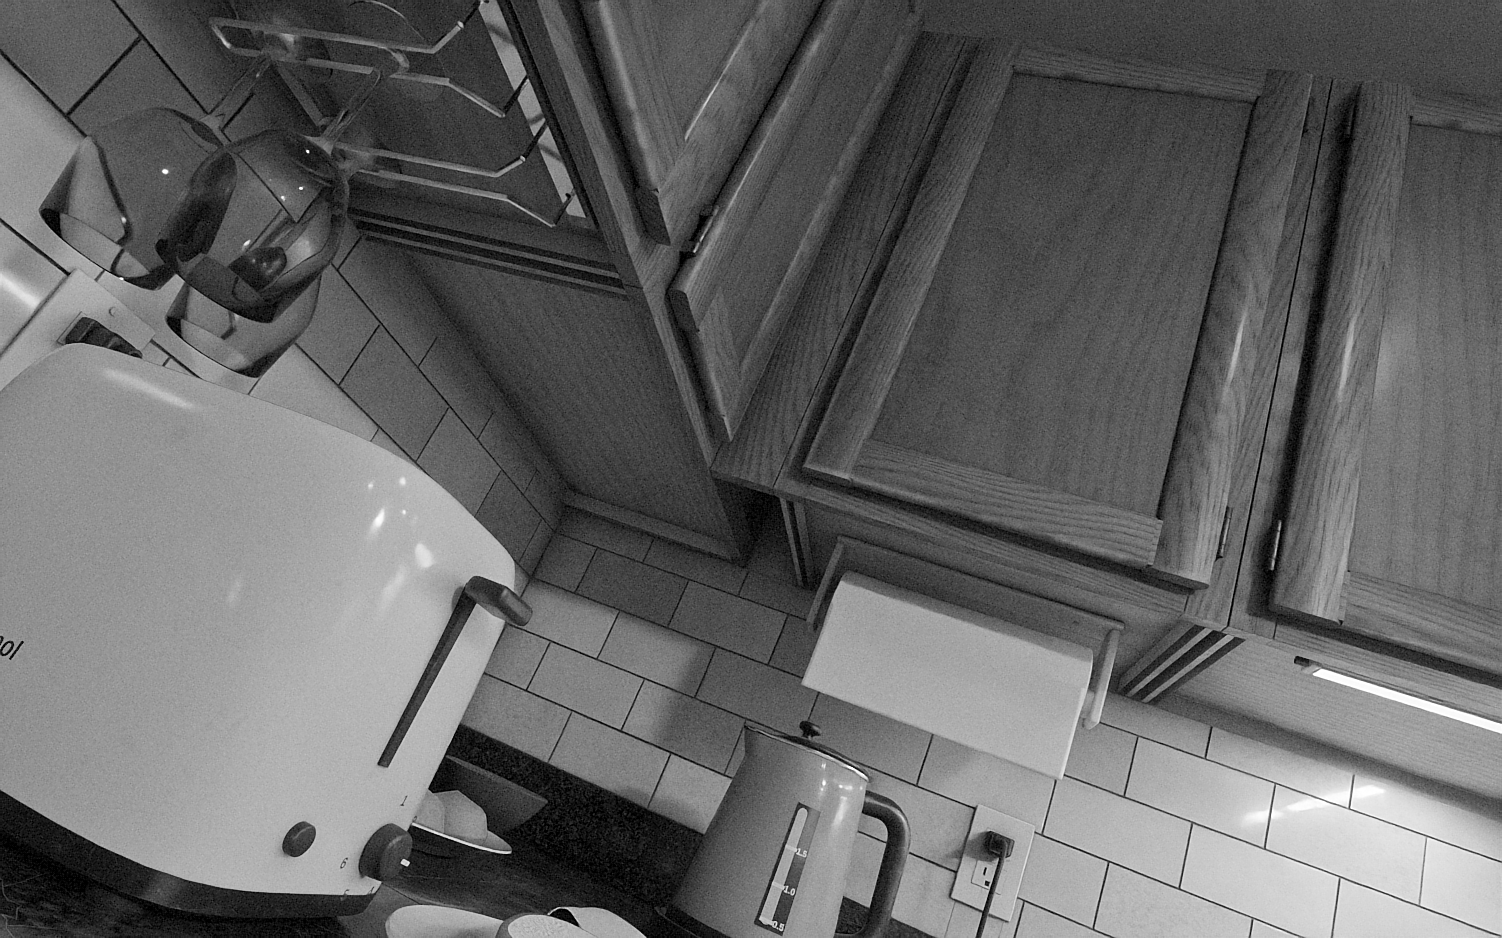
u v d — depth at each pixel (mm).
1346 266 882
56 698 302
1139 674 995
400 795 379
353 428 829
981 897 964
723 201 723
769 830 755
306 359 750
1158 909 933
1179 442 830
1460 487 770
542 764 1118
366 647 332
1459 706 748
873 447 885
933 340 938
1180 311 901
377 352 828
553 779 1107
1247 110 1005
